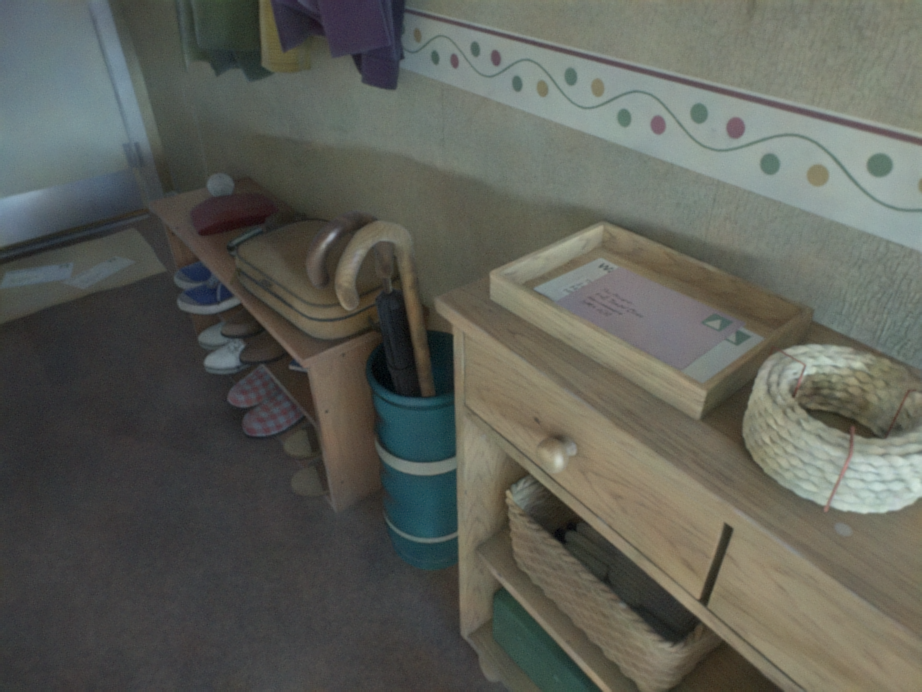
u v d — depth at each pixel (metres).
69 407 1.851
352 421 1.430
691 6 0.721
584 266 0.800
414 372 1.110
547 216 1.029
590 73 0.861
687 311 0.716
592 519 0.710
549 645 1.004
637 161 0.854
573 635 0.908
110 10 2.428
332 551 1.457
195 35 1.471
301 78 1.518
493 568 0.996
